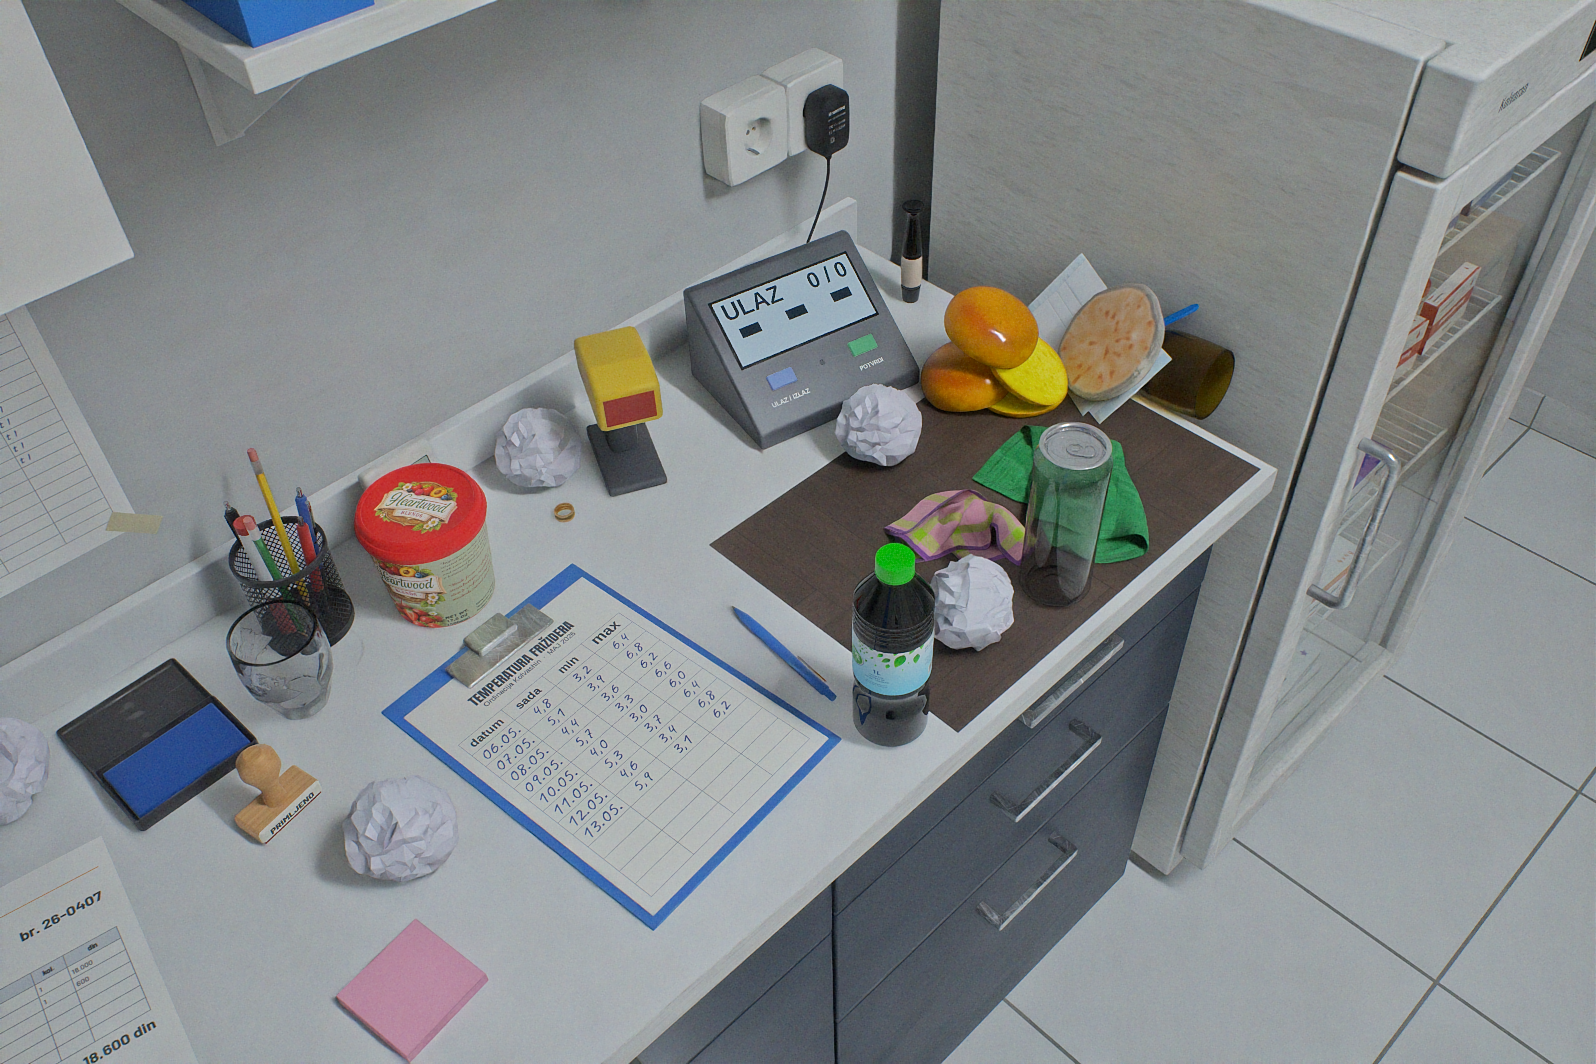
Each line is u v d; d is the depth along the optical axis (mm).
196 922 1037
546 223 1319
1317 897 2021
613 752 1131
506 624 1218
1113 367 1391
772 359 1402
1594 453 2663
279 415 1214
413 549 1156
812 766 1118
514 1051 959
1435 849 2072
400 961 998
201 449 1176
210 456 1185
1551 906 2001
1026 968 1816
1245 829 2105
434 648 1222
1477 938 1969
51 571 1134
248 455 1153
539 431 1315
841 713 1159
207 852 1080
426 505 1191
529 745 1139
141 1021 982
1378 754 2196
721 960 1005
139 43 972
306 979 1001
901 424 1331
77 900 1052
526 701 1171
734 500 1346
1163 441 1389
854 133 1577
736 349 1392
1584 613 2393
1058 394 1411
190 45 770
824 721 1153
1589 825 2095
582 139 1298
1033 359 1420
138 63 978
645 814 1088
